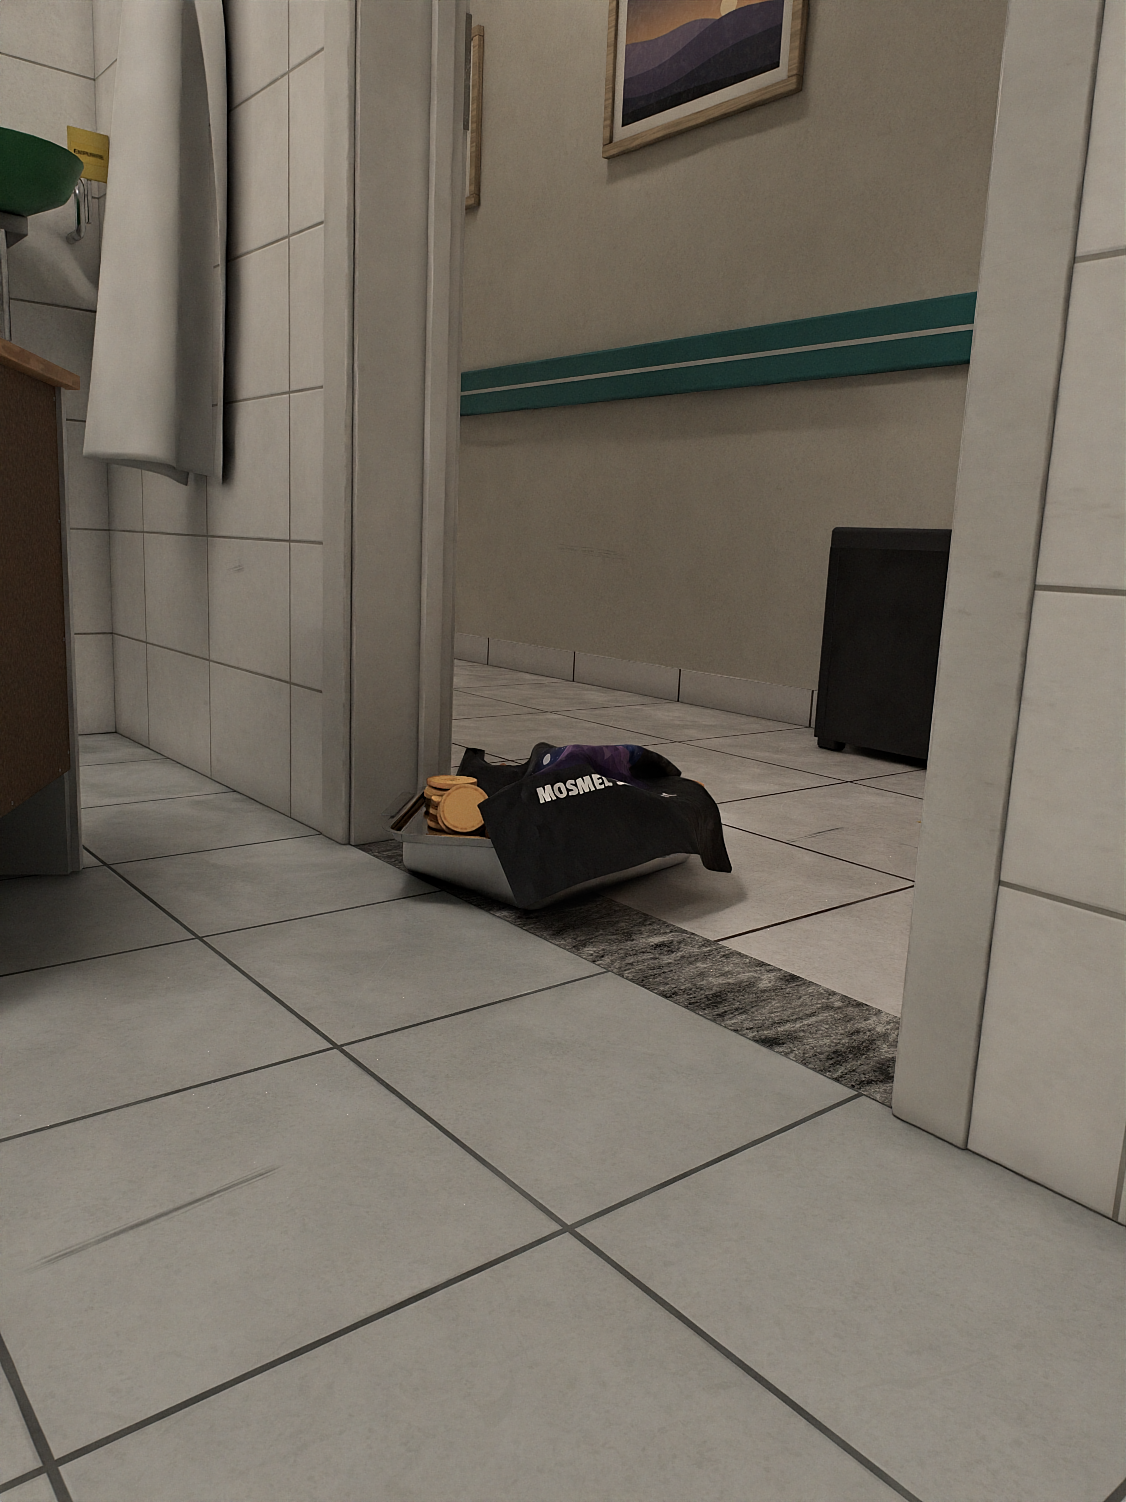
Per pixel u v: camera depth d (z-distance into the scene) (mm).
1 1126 769
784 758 2262
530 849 1183
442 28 1361
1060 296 687
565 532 3347
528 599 3517
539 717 2649
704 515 2902
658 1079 878
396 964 1090
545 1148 771
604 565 3223
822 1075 897
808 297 2590
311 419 1469
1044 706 721
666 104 2865
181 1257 640
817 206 2550
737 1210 709
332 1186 716
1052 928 730
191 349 1719
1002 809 746
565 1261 651
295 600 1551
